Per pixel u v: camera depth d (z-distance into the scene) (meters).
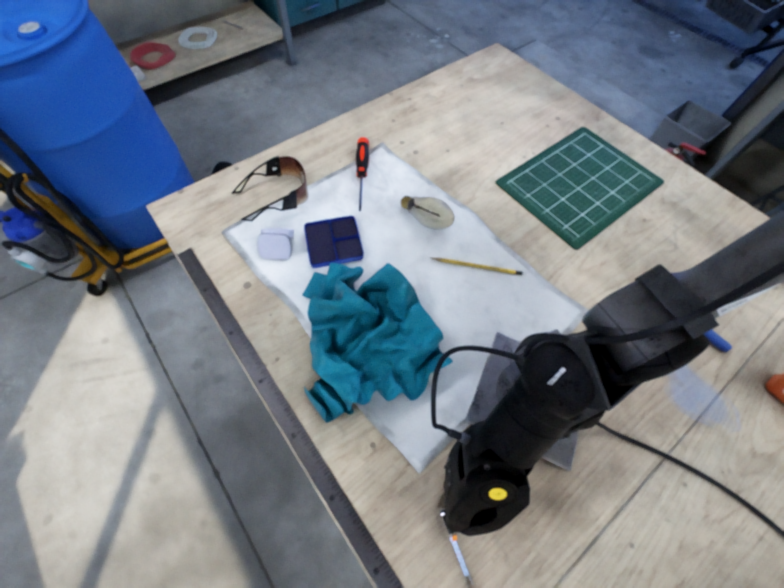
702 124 1.964
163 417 1.402
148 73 2.129
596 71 2.510
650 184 0.793
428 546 0.483
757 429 0.561
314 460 0.527
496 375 0.579
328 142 0.838
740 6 2.407
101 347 1.526
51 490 1.282
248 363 0.592
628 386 0.334
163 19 2.369
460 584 0.465
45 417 1.394
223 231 0.713
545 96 0.932
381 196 0.764
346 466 0.526
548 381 0.340
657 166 0.822
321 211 0.742
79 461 1.326
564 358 0.330
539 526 0.496
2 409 1.404
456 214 0.742
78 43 1.071
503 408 0.387
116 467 1.319
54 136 1.134
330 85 2.377
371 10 2.822
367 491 0.511
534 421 0.357
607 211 0.755
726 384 0.594
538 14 2.846
